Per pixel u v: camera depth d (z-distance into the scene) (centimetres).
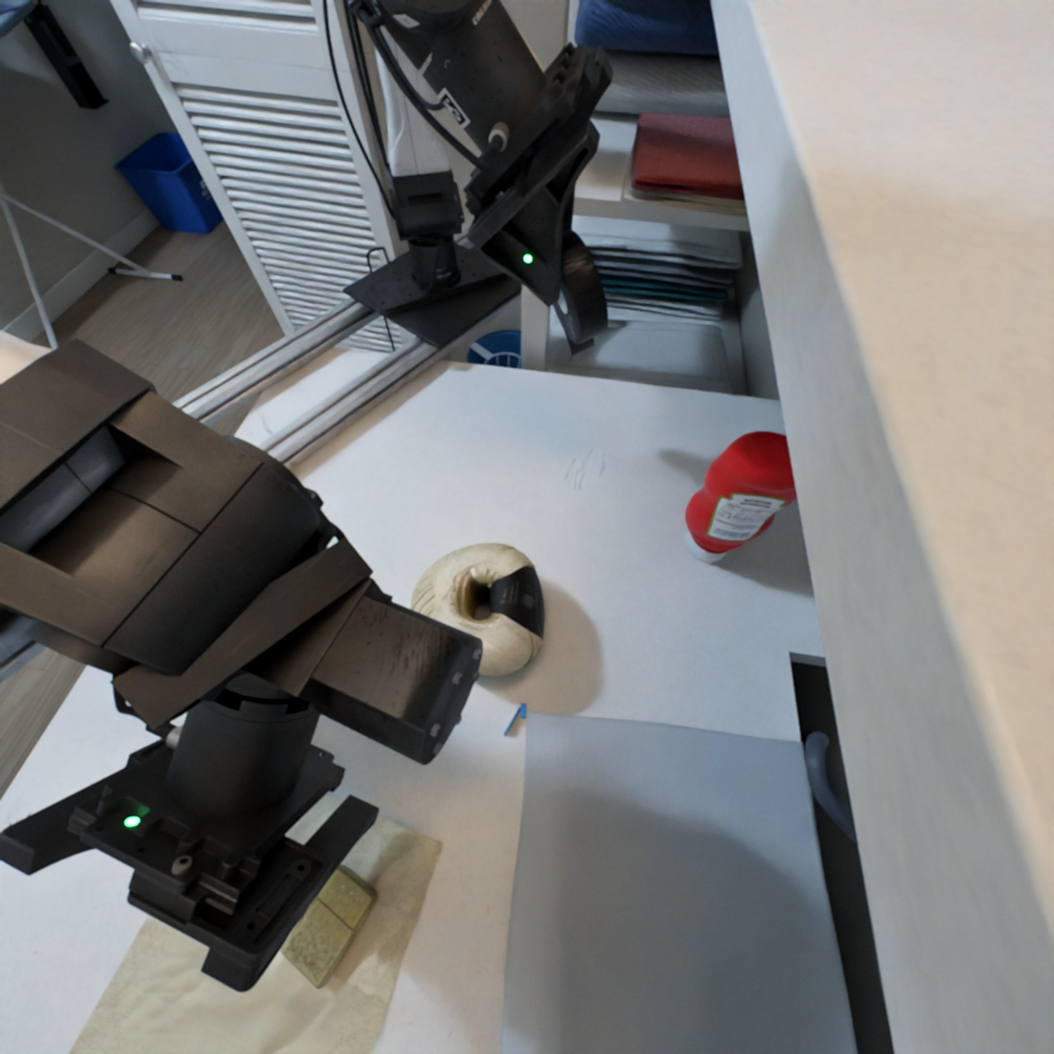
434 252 58.7
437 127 25.5
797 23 12.6
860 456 5.4
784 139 9.3
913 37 12.0
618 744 38.3
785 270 8.3
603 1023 29.7
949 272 6.5
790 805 36.2
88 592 11.8
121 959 31.4
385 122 110.3
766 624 44.0
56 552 12.1
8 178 184.8
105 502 12.9
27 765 37.3
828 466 6.1
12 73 181.5
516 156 28.1
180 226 242.9
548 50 36.3
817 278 7.1
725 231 87.6
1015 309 6.1
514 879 32.9
